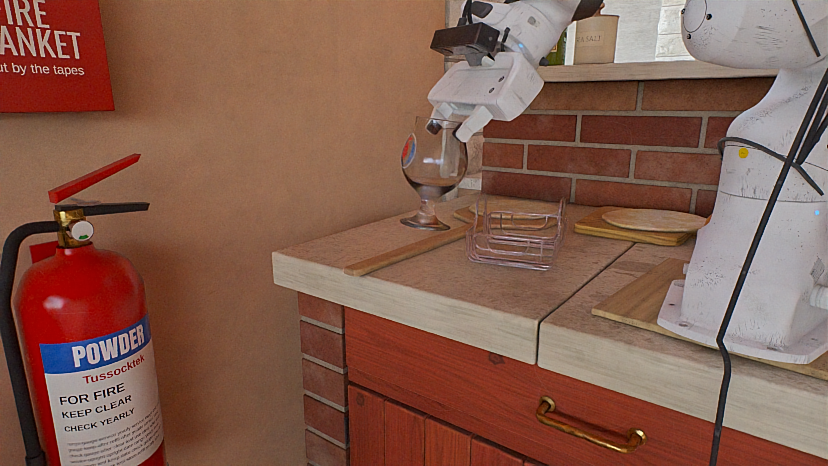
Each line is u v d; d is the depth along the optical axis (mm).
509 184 1395
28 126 722
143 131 844
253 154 1016
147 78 837
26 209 734
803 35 525
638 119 1176
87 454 695
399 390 864
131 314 702
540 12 683
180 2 862
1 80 646
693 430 589
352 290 814
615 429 644
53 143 748
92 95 726
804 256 558
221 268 997
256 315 1080
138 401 726
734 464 571
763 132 575
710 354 555
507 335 662
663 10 4892
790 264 552
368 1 1206
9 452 765
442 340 777
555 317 645
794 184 568
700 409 543
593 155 1250
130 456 726
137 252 865
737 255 575
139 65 825
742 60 557
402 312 761
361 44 1208
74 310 649
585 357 606
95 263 681
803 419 491
